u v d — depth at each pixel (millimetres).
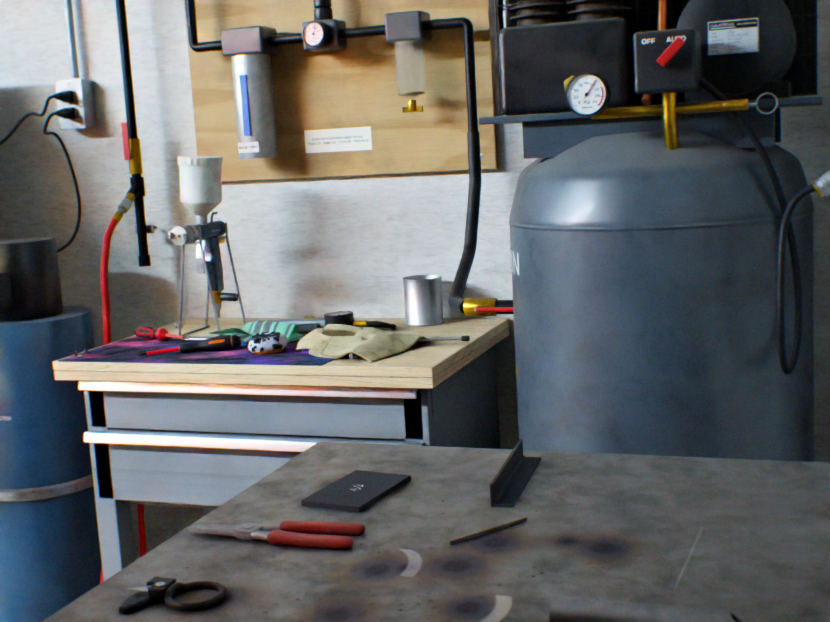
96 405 2282
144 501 2304
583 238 1758
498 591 989
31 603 2507
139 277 2753
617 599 958
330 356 2096
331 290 2584
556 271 1806
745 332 1740
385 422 2069
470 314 2085
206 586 1030
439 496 1259
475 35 2356
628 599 956
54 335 2455
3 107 2806
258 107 2452
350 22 2444
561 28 1868
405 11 2399
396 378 1994
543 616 932
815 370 2252
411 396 2011
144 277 2748
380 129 2461
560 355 1825
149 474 2265
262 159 2569
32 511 2478
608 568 1026
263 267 2633
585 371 1794
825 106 2166
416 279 2463
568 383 1820
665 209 1705
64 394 2481
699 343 1729
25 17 2742
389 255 2521
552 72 1884
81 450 2523
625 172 1731
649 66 1675
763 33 1726
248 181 2610
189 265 2700
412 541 1124
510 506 1208
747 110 1752
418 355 2082
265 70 2454
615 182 1733
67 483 2497
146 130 2679
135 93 2673
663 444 1758
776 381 1778
